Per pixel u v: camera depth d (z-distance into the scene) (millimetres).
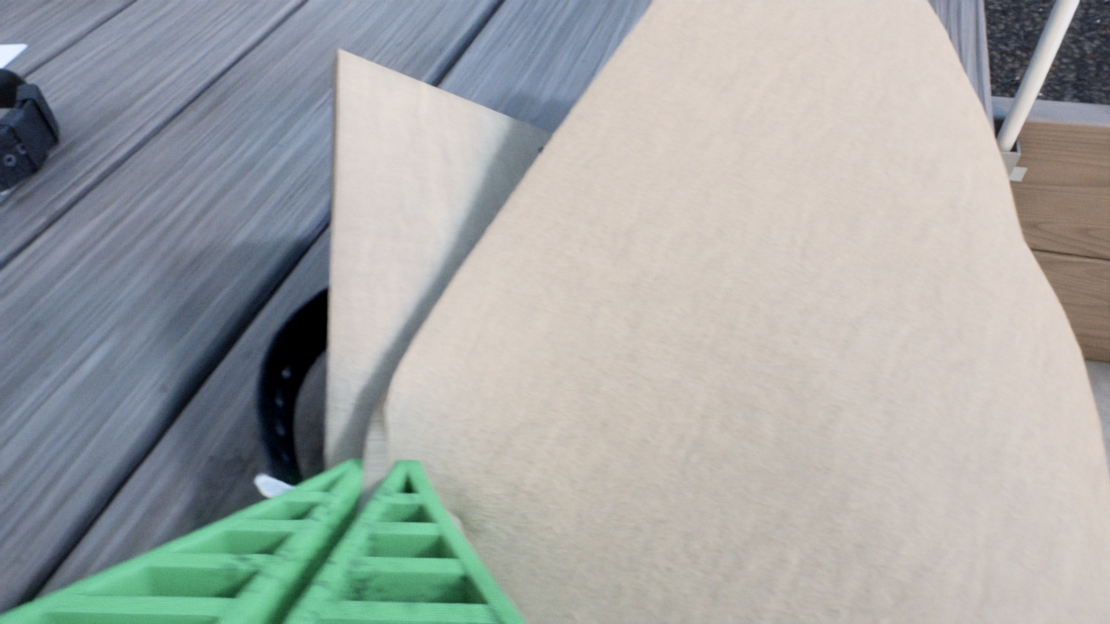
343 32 329
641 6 313
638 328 128
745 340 124
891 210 134
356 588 86
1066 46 731
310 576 93
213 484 174
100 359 206
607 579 114
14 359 210
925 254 129
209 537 94
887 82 154
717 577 107
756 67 153
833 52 156
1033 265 134
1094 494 110
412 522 98
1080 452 113
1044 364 120
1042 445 110
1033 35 761
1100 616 96
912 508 104
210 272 226
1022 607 95
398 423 123
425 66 299
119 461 182
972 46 262
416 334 138
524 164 179
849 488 107
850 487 107
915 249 130
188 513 169
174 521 168
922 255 129
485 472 125
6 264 247
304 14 347
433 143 164
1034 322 124
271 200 248
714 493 113
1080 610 96
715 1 162
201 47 335
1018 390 115
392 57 308
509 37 308
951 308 123
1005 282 128
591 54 290
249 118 287
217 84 309
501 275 135
